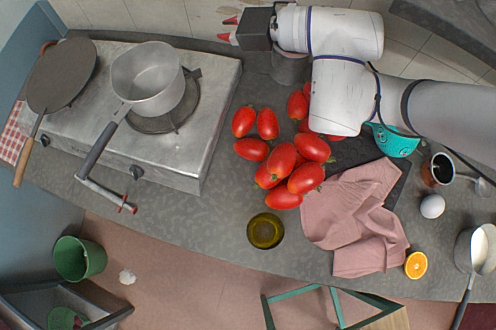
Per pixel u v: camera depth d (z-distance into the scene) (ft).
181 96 1.903
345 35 1.404
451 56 1.648
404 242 2.018
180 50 2.193
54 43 2.688
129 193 2.168
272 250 2.062
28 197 3.087
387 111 1.502
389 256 1.976
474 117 0.747
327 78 1.494
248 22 1.632
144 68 1.976
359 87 1.467
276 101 2.367
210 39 2.516
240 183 2.190
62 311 3.518
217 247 2.067
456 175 2.165
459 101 0.849
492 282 1.903
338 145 2.254
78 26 2.600
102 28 2.605
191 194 2.168
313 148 1.819
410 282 1.967
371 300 2.420
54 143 2.135
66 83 1.996
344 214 2.040
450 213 2.110
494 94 0.664
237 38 1.652
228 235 2.090
